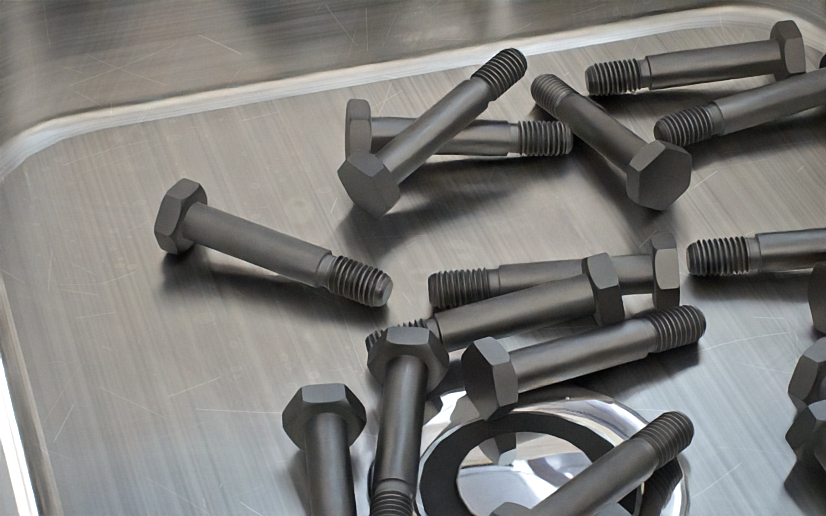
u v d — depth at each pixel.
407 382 0.589
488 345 0.595
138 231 0.671
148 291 0.647
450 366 0.620
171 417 0.601
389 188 0.666
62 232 0.670
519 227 0.675
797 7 0.772
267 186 0.692
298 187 0.691
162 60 0.718
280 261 0.642
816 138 0.717
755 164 0.705
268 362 0.621
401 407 0.581
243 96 0.732
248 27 0.721
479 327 0.613
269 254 0.643
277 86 0.736
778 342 0.631
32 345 0.626
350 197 0.682
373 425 0.599
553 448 0.588
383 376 0.603
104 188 0.690
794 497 0.578
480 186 0.693
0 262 0.658
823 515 0.572
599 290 0.609
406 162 0.674
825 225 0.678
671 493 0.577
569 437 0.596
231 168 0.700
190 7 0.710
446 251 0.665
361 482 0.581
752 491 0.580
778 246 0.648
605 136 0.692
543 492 0.574
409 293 0.648
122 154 0.705
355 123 0.686
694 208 0.684
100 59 0.710
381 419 0.582
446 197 0.688
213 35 0.719
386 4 0.734
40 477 0.579
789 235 0.650
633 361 0.623
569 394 0.609
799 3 0.770
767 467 0.587
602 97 0.736
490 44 0.756
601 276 0.611
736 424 0.601
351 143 0.687
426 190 0.691
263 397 0.608
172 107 0.726
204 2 0.711
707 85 0.743
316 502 0.556
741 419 0.603
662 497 0.575
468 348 0.600
